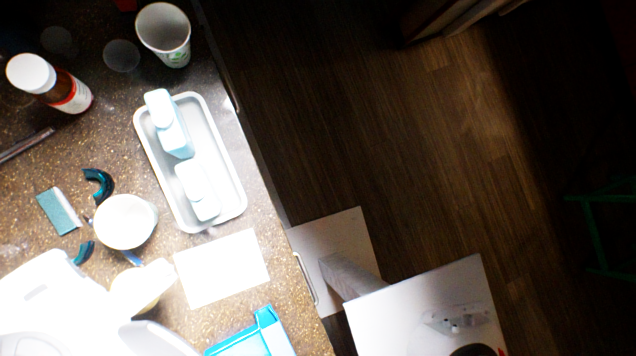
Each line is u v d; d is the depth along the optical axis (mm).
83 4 605
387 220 1685
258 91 1575
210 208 494
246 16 1576
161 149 621
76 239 589
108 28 612
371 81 1694
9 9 581
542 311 1855
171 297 618
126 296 377
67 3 600
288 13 1618
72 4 601
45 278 325
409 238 1706
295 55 1618
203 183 484
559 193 1907
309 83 1627
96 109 603
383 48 1714
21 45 564
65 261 339
